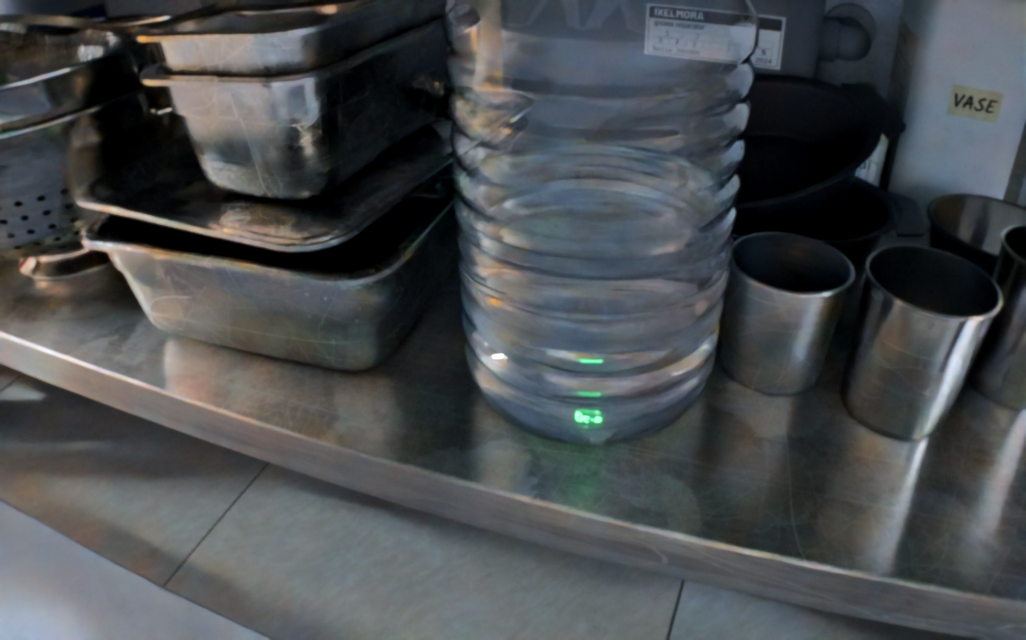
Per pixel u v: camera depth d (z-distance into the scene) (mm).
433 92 596
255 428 462
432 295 550
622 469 422
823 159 636
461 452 436
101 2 931
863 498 395
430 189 713
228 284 458
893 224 540
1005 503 384
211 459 712
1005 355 442
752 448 434
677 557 389
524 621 561
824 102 618
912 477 407
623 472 420
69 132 505
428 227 465
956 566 349
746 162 650
